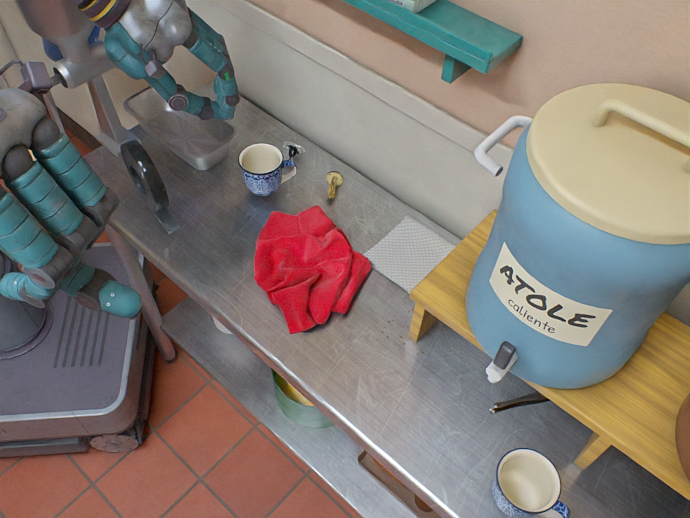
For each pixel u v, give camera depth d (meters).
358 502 1.413
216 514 1.597
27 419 1.446
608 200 0.580
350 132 1.195
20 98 0.477
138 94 1.271
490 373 0.777
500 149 0.945
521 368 0.798
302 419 1.478
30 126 0.482
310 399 0.964
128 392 1.513
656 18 0.685
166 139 1.192
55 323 1.601
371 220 1.162
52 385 1.497
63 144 0.507
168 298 1.994
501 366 0.757
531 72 0.836
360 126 1.162
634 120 0.607
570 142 0.626
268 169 1.203
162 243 1.115
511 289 0.728
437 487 0.867
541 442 0.910
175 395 1.792
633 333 0.715
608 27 0.727
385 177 1.204
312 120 1.258
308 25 1.091
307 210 1.155
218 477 1.654
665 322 0.889
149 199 1.112
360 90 1.100
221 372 1.600
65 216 0.510
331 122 1.218
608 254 0.589
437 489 0.865
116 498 1.614
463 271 0.934
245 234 1.133
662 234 0.563
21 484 1.629
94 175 0.536
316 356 0.986
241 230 1.138
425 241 1.124
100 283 0.593
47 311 1.615
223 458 1.686
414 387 0.958
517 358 0.787
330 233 1.077
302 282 1.063
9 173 0.471
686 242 0.573
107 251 1.747
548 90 0.834
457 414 0.933
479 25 0.821
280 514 1.602
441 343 1.006
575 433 0.920
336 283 1.023
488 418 0.931
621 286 0.618
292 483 1.650
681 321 0.917
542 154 0.617
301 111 1.266
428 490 0.864
